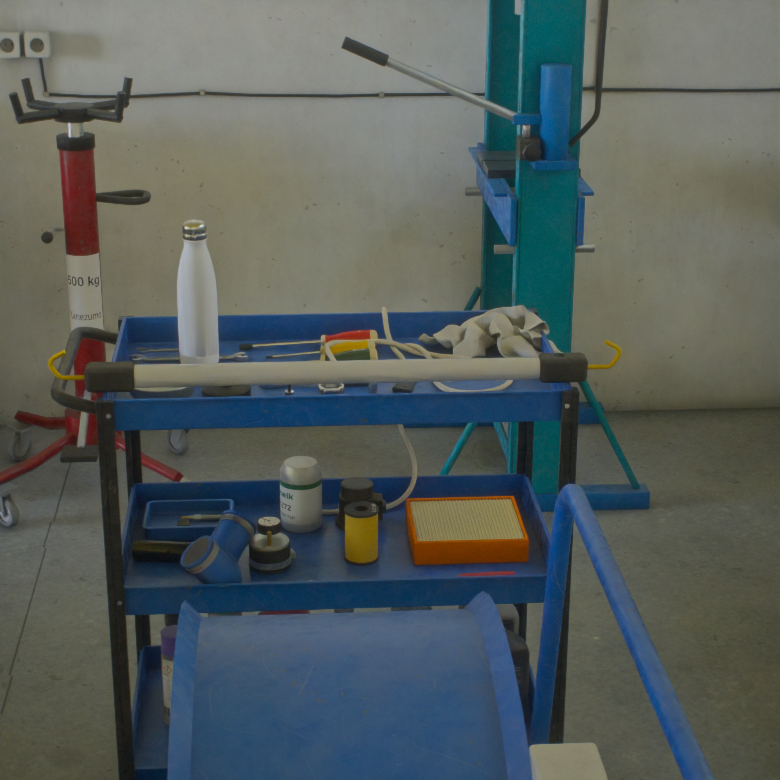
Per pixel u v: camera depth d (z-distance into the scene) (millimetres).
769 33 4638
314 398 2652
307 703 1623
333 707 1619
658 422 4915
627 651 3611
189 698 1620
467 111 4653
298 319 3057
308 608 2782
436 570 2919
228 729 1591
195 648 1709
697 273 4870
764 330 4948
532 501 3095
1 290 4737
